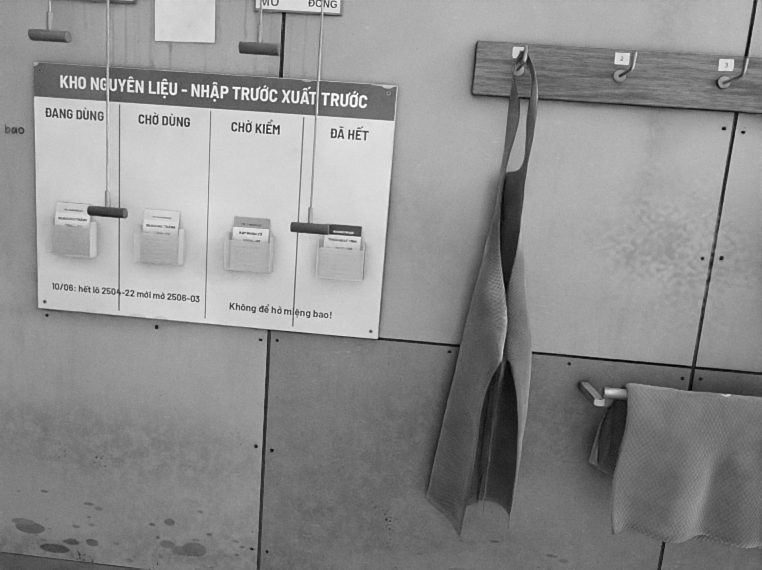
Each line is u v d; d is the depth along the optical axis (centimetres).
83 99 133.6
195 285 138.6
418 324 137.2
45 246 139.9
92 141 135.0
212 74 130.6
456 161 130.7
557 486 140.9
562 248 132.0
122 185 136.1
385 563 147.6
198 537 150.4
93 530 152.4
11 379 147.3
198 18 129.8
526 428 139.2
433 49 127.4
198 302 139.2
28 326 144.7
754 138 125.3
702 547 140.6
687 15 122.5
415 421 141.1
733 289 130.6
